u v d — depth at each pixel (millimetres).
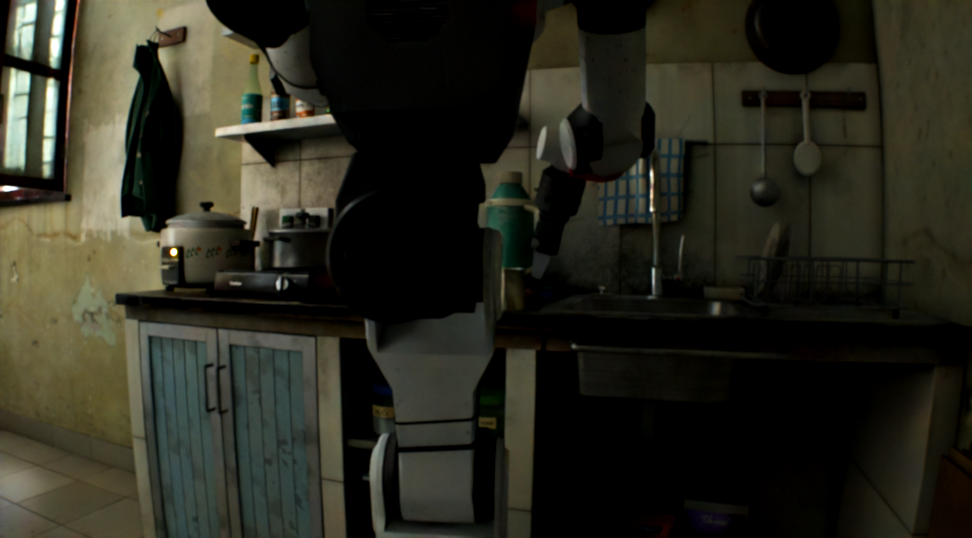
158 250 2133
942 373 918
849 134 1390
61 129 2272
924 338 903
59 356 2375
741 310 1183
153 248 2142
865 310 1207
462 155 597
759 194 1418
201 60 2038
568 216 1171
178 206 2091
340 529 1321
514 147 1676
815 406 1455
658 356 1150
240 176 1992
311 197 1891
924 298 1109
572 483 1673
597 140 825
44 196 2321
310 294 1360
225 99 2005
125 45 2172
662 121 1545
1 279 2517
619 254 1598
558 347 1145
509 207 1529
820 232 1428
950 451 806
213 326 1410
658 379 1155
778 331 988
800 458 1470
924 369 969
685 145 1529
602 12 670
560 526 1529
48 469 2165
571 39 1620
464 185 560
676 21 1526
